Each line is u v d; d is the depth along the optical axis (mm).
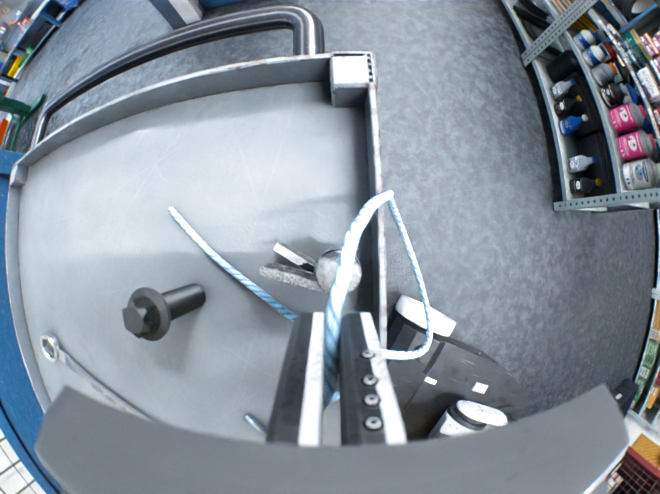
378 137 151
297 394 54
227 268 182
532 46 840
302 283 133
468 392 867
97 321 192
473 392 866
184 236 187
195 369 190
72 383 198
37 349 200
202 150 184
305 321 86
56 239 192
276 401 53
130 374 193
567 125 820
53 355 189
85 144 188
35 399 230
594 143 751
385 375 60
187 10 906
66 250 192
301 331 80
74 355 196
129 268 189
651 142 311
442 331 840
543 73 876
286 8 168
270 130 182
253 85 177
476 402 867
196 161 185
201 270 187
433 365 867
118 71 184
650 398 474
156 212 187
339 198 183
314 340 75
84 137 188
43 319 197
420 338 823
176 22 974
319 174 182
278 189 184
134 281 189
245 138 183
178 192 186
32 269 195
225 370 189
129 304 118
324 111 181
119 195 188
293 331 82
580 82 708
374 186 156
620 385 983
